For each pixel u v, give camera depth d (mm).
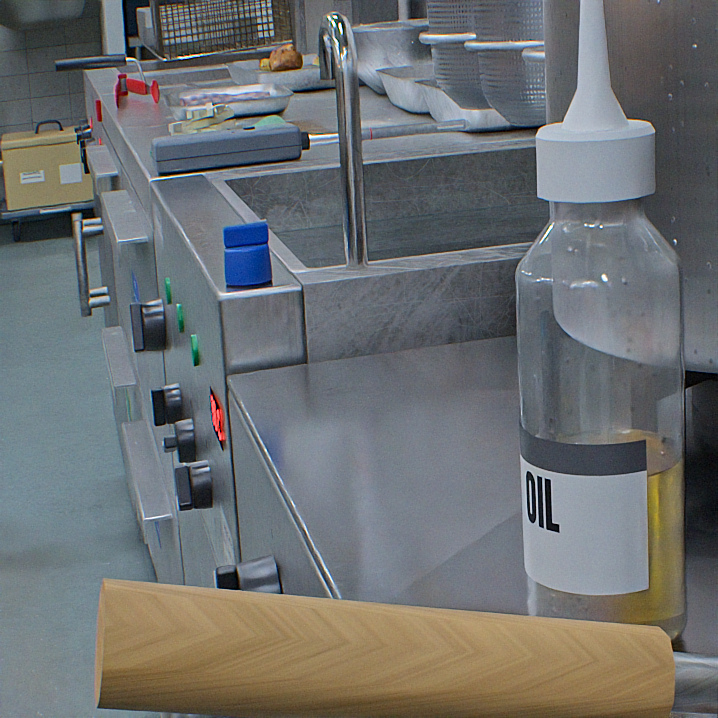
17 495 3592
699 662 352
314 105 2149
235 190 1505
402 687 320
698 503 715
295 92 2374
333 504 738
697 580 631
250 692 310
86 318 5366
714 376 789
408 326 1025
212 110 1835
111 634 298
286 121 1966
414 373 954
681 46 704
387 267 1028
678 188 722
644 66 719
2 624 2882
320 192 1534
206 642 305
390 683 319
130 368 2343
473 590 633
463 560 664
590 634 340
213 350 1039
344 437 837
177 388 1370
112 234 1725
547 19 793
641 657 341
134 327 1486
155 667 301
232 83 2638
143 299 1836
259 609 313
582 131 526
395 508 729
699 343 734
